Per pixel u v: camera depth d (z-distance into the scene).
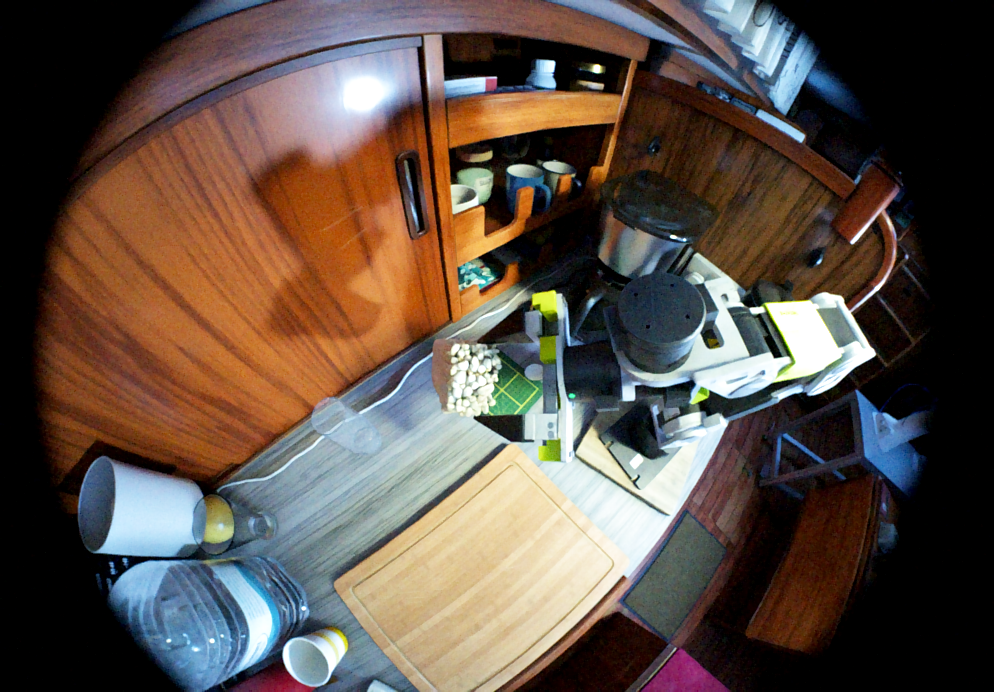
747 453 1.273
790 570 0.609
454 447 0.481
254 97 0.138
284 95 0.155
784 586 0.576
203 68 0.085
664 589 0.936
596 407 0.226
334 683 0.245
